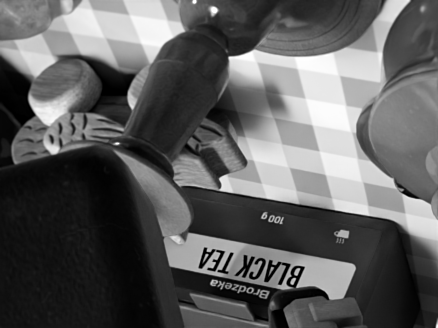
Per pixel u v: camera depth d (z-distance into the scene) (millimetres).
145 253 91
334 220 539
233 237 548
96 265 89
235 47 384
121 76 513
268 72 467
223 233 551
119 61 502
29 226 89
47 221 89
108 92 529
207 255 545
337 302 237
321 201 541
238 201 562
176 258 549
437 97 327
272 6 381
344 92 459
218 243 548
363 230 530
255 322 514
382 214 530
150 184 336
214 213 561
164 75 358
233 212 558
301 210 548
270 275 528
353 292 510
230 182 559
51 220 89
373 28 418
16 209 90
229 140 457
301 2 391
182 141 357
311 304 236
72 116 487
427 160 348
